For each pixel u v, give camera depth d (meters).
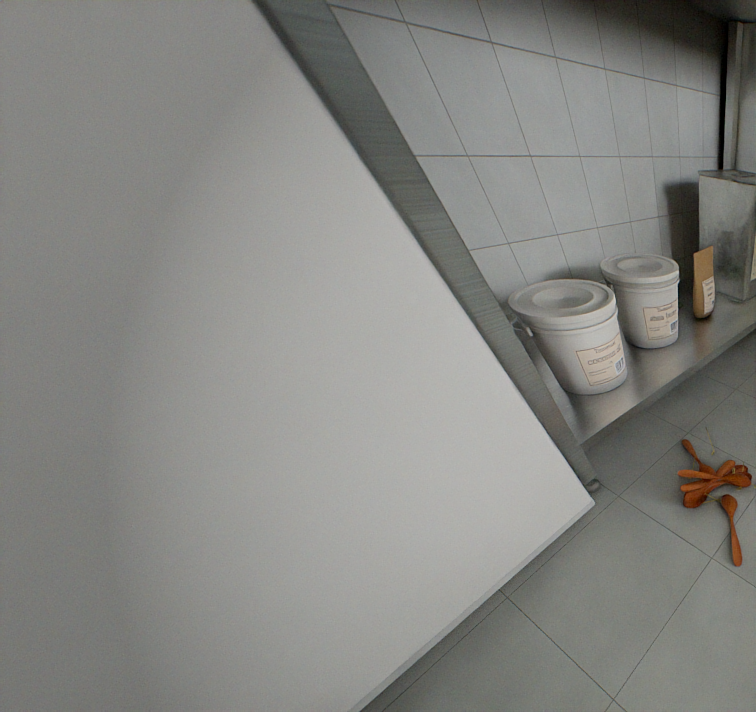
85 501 0.169
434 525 0.345
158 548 0.197
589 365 0.615
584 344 0.575
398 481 0.294
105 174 0.137
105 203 0.140
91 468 0.166
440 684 0.444
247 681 0.269
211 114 0.150
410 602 0.366
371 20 0.436
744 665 0.491
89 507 0.171
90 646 0.193
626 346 0.836
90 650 0.193
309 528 0.255
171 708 0.237
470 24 0.511
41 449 0.153
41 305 0.139
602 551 0.599
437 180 0.563
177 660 0.227
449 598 0.412
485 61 0.544
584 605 0.531
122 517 0.181
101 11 0.124
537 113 0.636
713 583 0.574
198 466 0.195
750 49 0.907
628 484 0.712
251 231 0.173
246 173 0.164
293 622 0.277
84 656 0.193
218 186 0.159
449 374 0.287
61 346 0.146
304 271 0.193
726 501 0.681
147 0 0.129
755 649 0.507
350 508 0.272
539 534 0.505
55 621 0.179
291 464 0.229
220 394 0.189
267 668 0.277
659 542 0.621
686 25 0.804
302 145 0.173
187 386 0.178
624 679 0.466
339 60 0.202
